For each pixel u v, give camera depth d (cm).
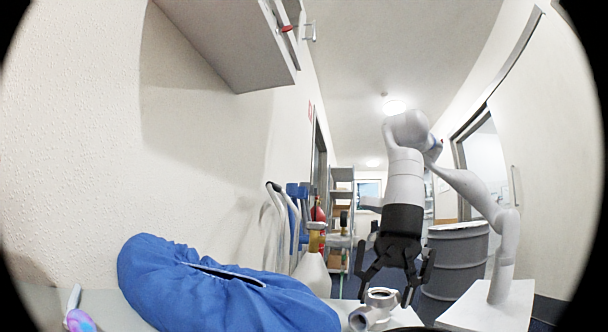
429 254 20.5
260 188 66.0
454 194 194.2
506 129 84.3
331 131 336.8
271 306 15.0
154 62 22.9
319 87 220.7
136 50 18.5
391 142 30.7
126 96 18.9
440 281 86.1
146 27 18.8
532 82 39.3
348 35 139.6
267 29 28.9
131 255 13.7
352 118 284.6
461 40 100.3
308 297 17.3
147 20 18.4
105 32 11.4
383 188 551.8
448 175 44.6
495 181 206.8
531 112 48.3
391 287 176.0
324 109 264.3
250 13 25.1
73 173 10.6
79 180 11.6
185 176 32.8
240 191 53.1
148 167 24.2
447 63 135.3
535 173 48.1
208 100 39.1
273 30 29.9
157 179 26.0
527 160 58.2
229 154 48.2
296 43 41.6
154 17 19.5
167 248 20.2
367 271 24.1
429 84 175.6
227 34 29.6
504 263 22.3
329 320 14.1
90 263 10.4
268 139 73.5
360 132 328.2
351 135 344.4
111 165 17.1
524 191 60.0
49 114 6.1
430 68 151.5
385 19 113.4
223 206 44.8
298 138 118.5
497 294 19.3
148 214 23.3
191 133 34.5
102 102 14.7
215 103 41.7
